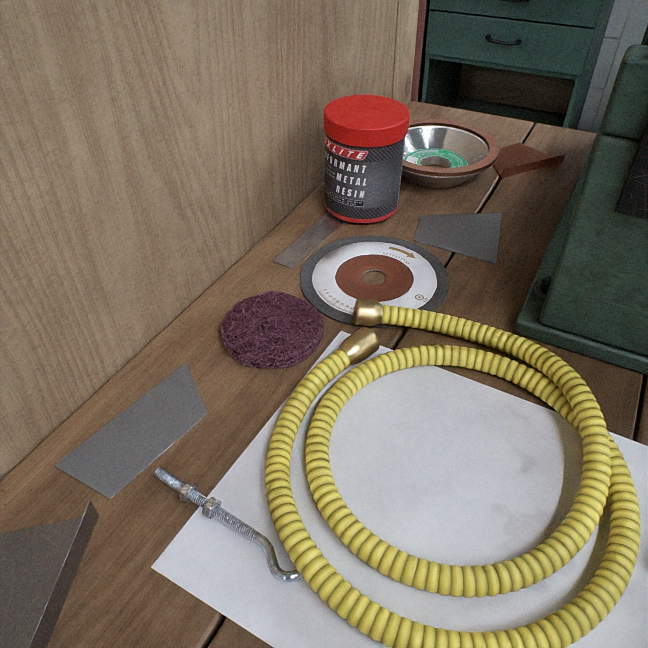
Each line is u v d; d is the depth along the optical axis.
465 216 0.550
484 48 2.118
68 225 0.335
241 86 0.439
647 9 2.242
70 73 0.305
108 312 0.387
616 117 0.309
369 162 0.497
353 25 0.568
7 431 0.342
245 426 0.370
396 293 0.465
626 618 0.279
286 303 0.441
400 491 0.333
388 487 0.335
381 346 0.422
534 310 0.427
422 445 0.356
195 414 0.377
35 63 0.286
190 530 0.317
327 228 0.539
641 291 0.362
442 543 0.309
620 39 2.347
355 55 0.592
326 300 0.460
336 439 0.361
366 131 0.476
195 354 0.419
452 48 2.173
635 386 0.389
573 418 0.357
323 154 0.597
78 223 0.341
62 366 0.365
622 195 0.325
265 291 0.453
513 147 0.657
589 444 0.327
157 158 0.383
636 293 0.364
